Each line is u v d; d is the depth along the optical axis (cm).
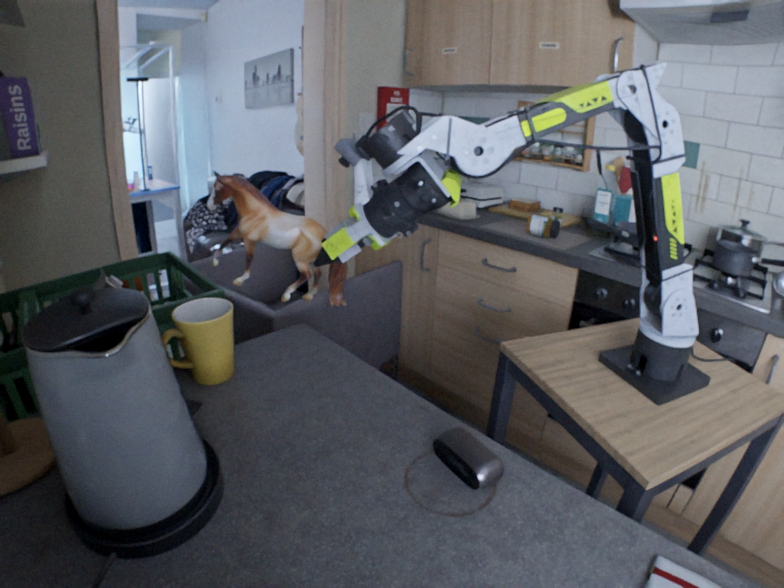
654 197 48.1
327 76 172.2
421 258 175.0
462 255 164.6
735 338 97.6
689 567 32.4
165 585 30.7
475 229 152.7
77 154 113.9
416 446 50.3
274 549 36.1
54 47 97.7
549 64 141.4
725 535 107.5
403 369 221.0
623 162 157.3
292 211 292.7
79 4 97.9
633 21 113.6
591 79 131.9
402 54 190.7
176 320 54.9
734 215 131.4
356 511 41.0
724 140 126.4
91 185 120.7
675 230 50.5
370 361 172.2
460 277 168.3
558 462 161.8
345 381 62.7
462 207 162.7
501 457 48.6
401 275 176.3
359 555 36.2
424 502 42.4
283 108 335.4
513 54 150.5
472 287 165.1
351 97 180.6
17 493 36.7
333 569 34.6
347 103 180.3
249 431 51.4
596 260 123.2
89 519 31.9
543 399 62.5
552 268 137.3
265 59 331.5
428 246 176.7
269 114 354.4
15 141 45.5
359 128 188.4
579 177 176.1
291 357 68.3
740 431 48.7
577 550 36.0
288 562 34.9
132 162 419.4
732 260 103.7
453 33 166.8
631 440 49.1
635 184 53.0
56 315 29.7
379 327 171.0
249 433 51.1
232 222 326.0
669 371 58.1
